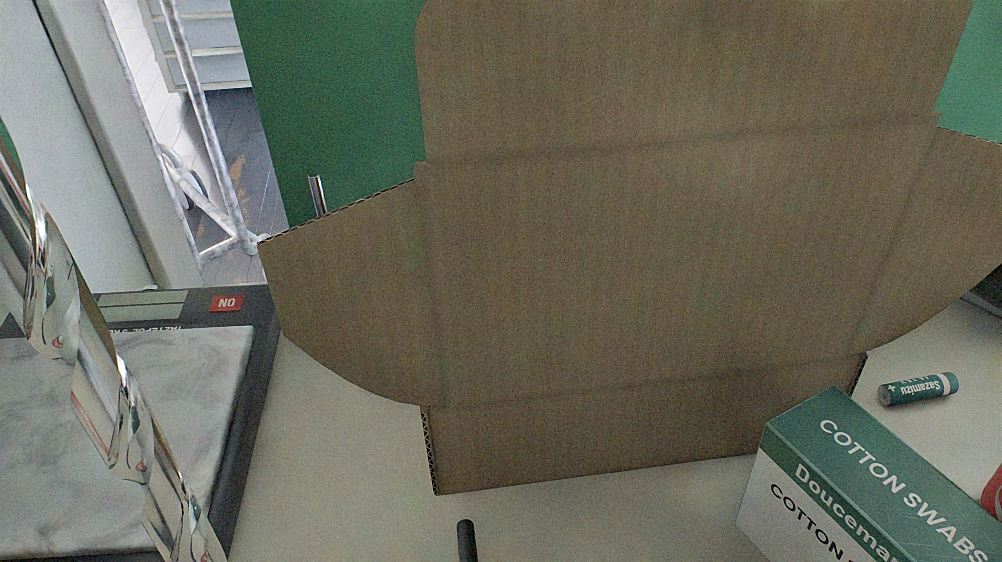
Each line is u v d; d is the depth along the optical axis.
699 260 0.366
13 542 0.401
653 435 0.453
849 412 0.389
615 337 0.394
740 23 0.290
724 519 0.449
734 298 0.387
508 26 0.278
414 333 0.373
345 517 0.457
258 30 0.653
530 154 0.315
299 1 0.640
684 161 0.328
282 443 0.498
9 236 0.187
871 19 0.296
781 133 0.325
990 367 0.529
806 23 0.293
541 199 0.331
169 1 1.351
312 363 0.550
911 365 0.533
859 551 0.358
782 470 0.388
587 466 0.465
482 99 0.296
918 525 0.341
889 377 0.525
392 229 0.330
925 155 0.344
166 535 0.274
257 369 0.505
